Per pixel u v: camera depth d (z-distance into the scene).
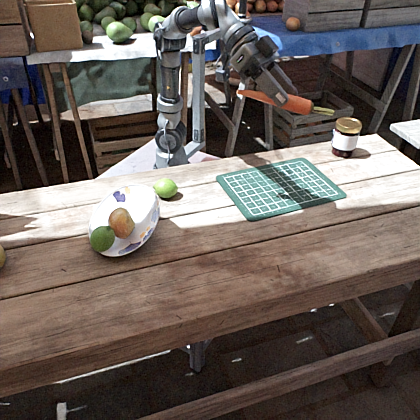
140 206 0.965
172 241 0.951
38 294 0.821
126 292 0.830
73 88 2.913
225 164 1.218
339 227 1.005
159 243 0.945
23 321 0.770
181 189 1.112
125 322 0.774
